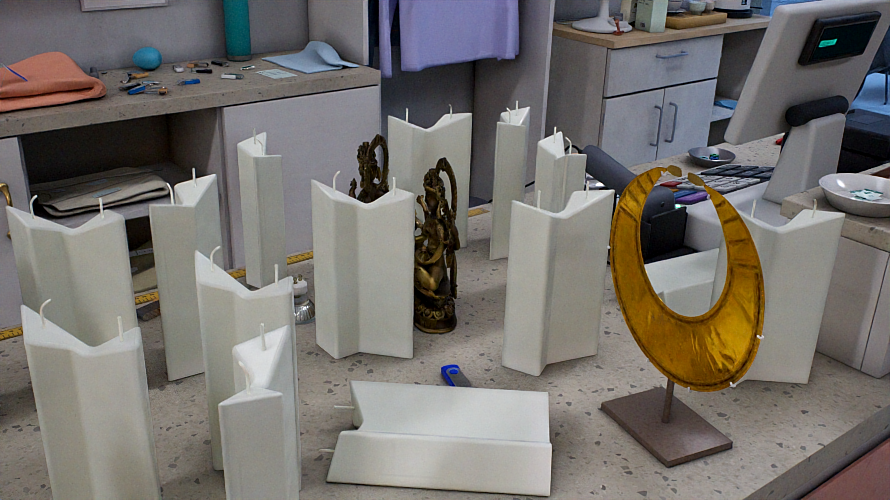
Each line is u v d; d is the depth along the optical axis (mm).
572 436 883
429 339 1055
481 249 1307
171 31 2406
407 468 803
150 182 2223
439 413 857
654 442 864
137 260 2392
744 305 760
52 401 664
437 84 3035
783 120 1289
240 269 1220
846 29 1222
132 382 641
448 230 1056
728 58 3716
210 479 806
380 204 945
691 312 1101
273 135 2276
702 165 1699
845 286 1006
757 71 1187
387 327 1002
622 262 911
